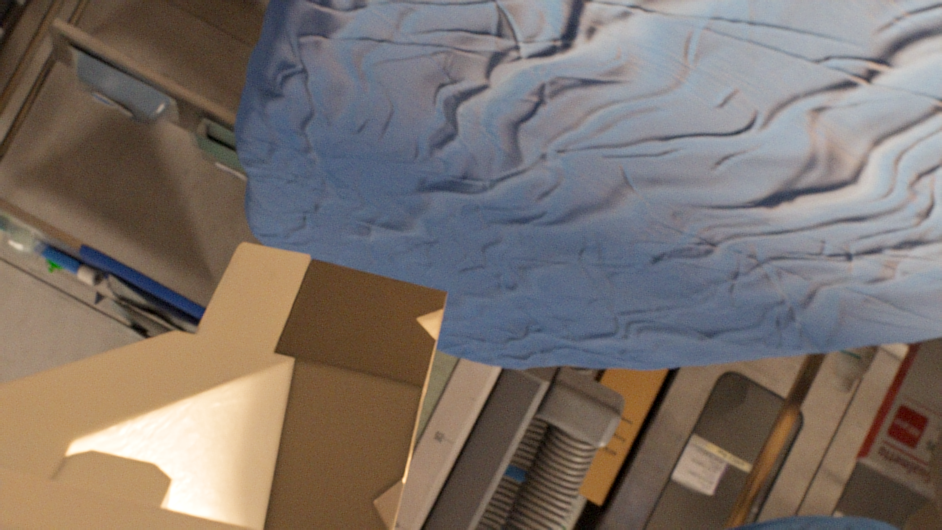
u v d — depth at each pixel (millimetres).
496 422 2873
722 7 787
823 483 5017
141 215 4865
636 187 1130
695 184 1062
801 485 5009
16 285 4812
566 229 1333
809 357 3589
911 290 1051
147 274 4860
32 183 4830
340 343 117
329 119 1376
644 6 828
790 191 981
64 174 4843
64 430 100
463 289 1814
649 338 1556
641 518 4944
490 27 975
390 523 120
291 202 1827
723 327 1384
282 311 119
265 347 115
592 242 1338
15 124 4753
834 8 732
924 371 3508
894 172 876
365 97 1261
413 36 1063
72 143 4849
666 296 1384
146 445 105
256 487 117
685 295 1349
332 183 1620
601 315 1587
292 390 116
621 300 1483
